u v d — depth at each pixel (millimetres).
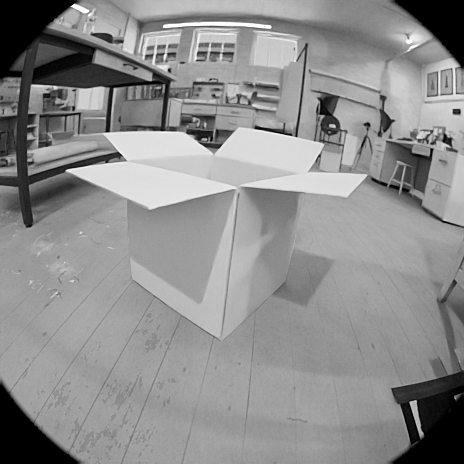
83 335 414
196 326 511
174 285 512
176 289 512
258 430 294
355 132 6308
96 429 239
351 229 1222
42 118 3443
